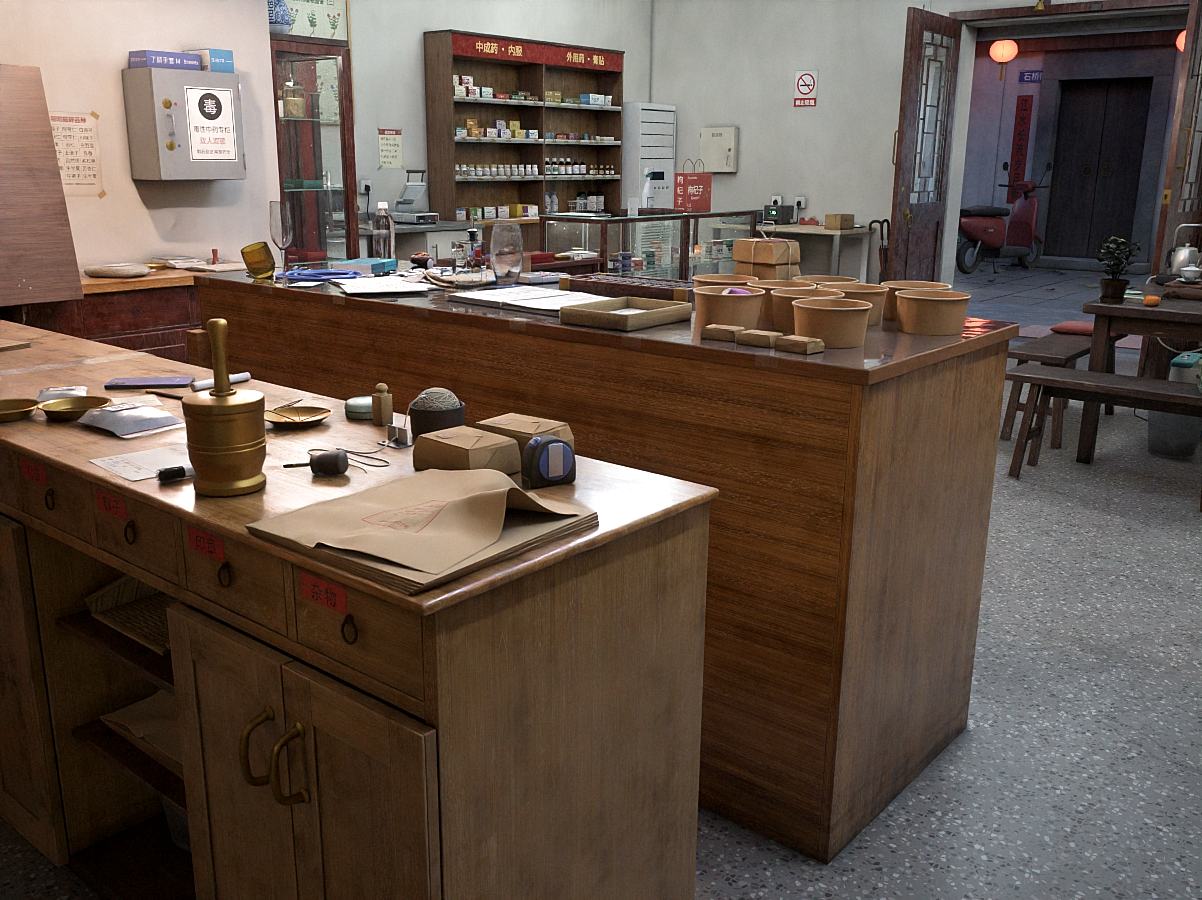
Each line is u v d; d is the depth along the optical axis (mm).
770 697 2091
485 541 1240
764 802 2152
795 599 2010
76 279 3551
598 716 1389
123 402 1972
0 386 2097
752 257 2530
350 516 1305
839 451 1890
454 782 1198
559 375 2282
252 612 1369
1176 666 2920
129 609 1881
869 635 2043
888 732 2206
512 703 1251
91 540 1636
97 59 3998
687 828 1617
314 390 2857
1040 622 3190
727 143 9080
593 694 1372
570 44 8280
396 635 1181
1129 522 4085
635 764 1476
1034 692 2769
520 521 1311
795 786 2095
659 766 1525
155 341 3889
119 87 4077
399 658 1186
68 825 1935
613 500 1438
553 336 2268
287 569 1297
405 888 1226
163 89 3982
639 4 9242
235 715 1411
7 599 1850
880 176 8356
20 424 1807
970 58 7916
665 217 6504
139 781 1763
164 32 4172
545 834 1345
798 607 2009
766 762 2129
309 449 1671
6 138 3384
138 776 1763
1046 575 3553
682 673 1529
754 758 2146
